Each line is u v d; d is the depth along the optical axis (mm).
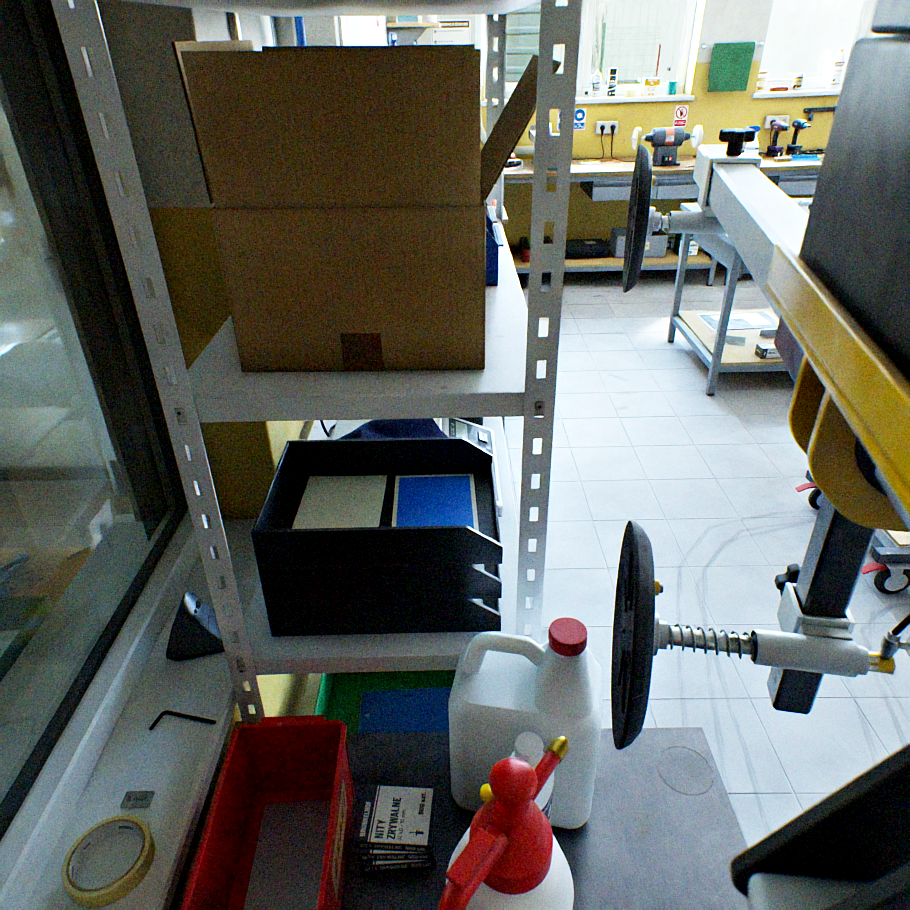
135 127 1066
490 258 1127
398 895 870
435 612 1037
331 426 1614
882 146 269
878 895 247
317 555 979
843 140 311
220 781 850
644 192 1061
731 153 1088
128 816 869
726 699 2154
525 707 853
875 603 2507
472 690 876
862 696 2163
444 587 1012
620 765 1016
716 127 5648
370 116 711
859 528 664
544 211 701
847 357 256
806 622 721
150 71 1030
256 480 1390
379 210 765
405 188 751
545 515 891
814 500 2951
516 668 905
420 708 1448
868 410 234
